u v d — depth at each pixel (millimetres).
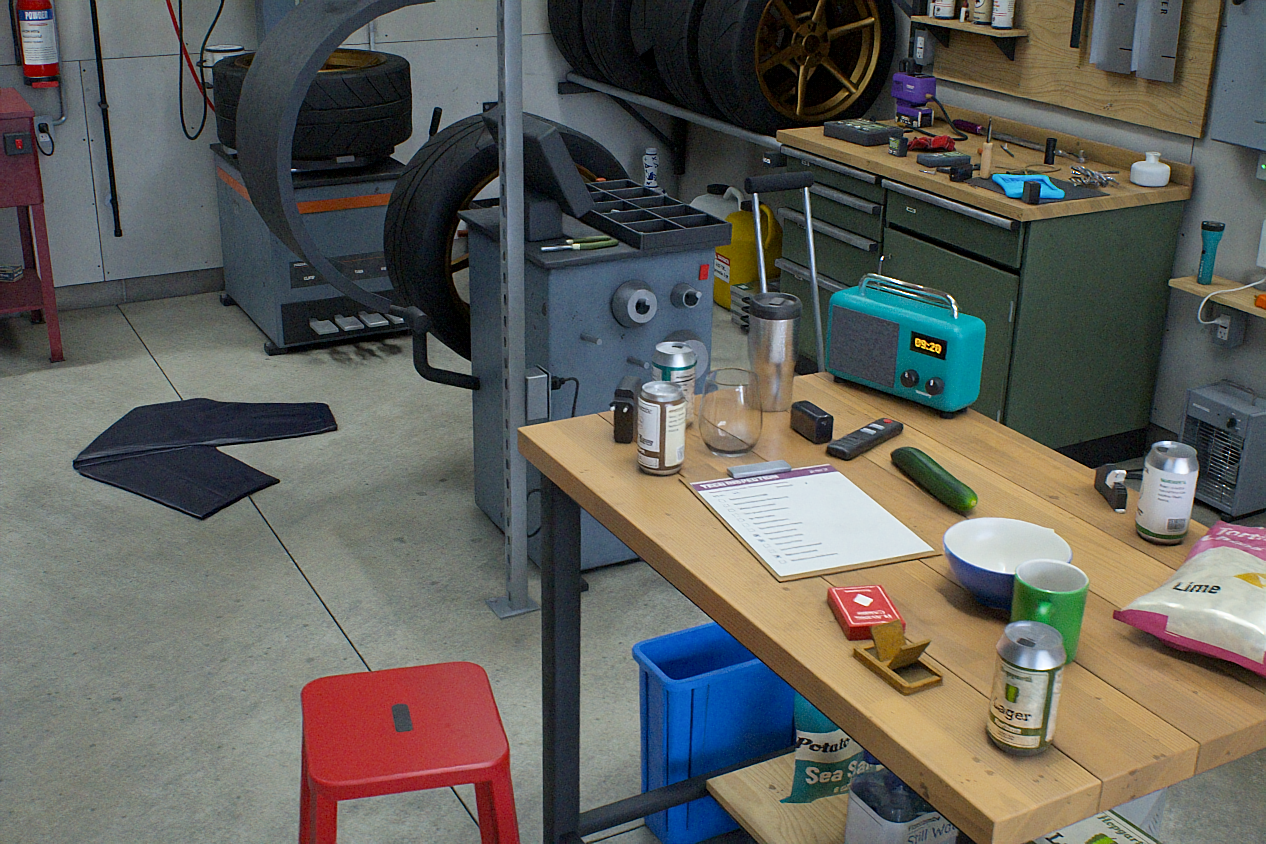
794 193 4956
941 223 4312
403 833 2806
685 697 2624
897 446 2176
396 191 4047
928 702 1535
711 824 2782
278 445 4551
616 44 5764
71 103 5525
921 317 2262
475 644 3462
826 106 5268
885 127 4776
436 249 3906
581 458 2117
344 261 5299
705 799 2748
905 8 5143
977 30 4764
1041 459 2138
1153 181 4218
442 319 3983
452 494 4237
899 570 1810
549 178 3475
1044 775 1417
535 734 3121
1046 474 2088
